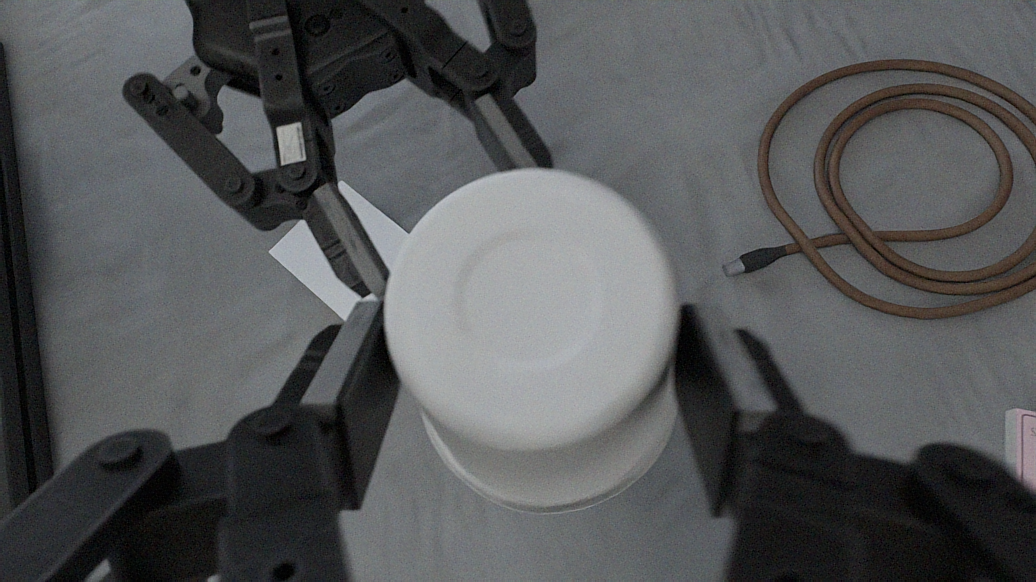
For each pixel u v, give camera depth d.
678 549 0.398
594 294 0.113
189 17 0.589
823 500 0.076
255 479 0.080
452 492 0.422
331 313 0.474
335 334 0.122
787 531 0.066
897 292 0.441
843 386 0.422
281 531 0.067
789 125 0.493
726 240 0.465
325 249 0.191
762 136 0.486
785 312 0.443
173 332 0.480
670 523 0.403
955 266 0.443
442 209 0.120
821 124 0.491
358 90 0.217
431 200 0.499
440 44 0.201
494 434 0.107
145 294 0.494
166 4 0.597
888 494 0.084
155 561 0.086
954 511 0.075
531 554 0.404
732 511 0.098
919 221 0.457
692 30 0.533
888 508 0.082
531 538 0.408
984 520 0.074
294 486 0.079
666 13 0.541
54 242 0.518
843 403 0.419
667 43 0.530
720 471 0.100
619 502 0.410
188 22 0.587
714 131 0.498
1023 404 0.409
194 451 0.093
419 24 0.197
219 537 0.066
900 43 0.510
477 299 0.115
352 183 0.511
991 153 0.470
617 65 0.527
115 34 0.590
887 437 0.409
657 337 0.109
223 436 0.449
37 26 0.603
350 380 0.101
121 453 0.083
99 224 0.520
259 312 0.479
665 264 0.114
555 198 0.118
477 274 0.116
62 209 0.528
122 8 0.601
